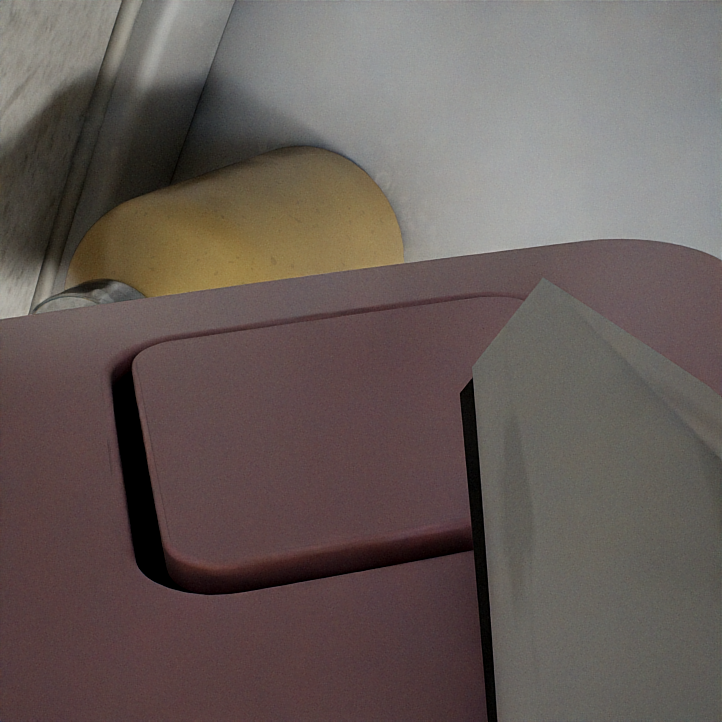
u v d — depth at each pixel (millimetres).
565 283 109
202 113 411
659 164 352
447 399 85
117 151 378
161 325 104
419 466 76
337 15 378
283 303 108
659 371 55
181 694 58
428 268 118
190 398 87
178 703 58
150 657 61
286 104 396
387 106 382
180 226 309
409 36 371
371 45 377
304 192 352
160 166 406
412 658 60
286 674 60
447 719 57
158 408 86
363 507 72
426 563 67
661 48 340
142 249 308
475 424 63
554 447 51
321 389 88
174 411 86
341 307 105
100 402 89
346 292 110
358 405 85
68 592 66
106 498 76
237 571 67
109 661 61
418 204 389
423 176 385
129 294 293
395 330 98
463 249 388
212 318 105
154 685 59
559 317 58
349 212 364
